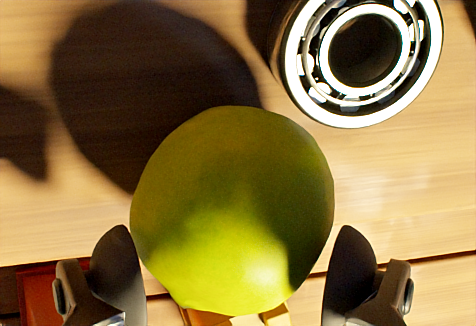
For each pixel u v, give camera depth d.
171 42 0.298
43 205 0.314
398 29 0.300
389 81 0.309
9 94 0.291
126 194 0.321
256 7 0.300
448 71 0.335
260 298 0.279
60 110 0.298
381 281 0.277
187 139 0.278
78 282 0.265
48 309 0.650
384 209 0.358
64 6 0.281
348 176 0.345
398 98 0.314
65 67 0.292
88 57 0.292
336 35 0.314
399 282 0.267
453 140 0.351
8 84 0.289
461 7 0.323
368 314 0.250
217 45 0.303
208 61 0.305
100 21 0.287
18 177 0.306
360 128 0.336
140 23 0.291
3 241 0.317
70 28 0.286
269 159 0.272
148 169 0.283
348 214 0.354
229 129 0.276
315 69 0.307
